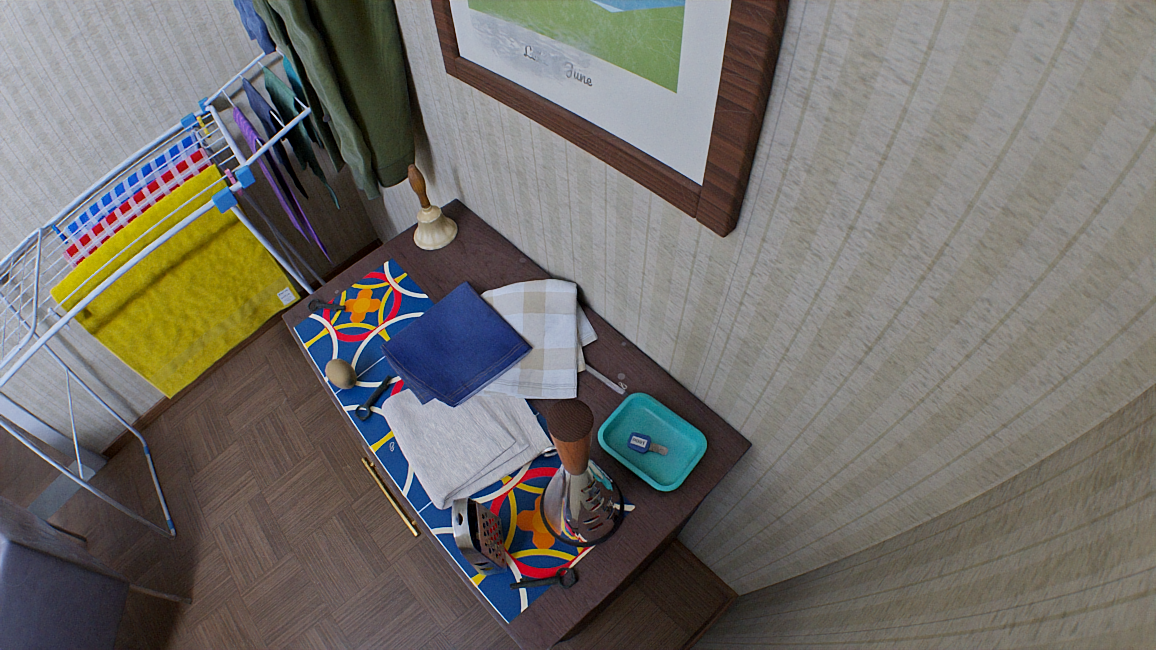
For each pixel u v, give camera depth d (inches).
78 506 52.27
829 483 22.76
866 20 9.72
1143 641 4.06
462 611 48.53
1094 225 7.91
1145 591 4.75
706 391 26.92
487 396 27.78
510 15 18.74
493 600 22.00
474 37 21.67
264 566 50.34
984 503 14.21
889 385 16.22
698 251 20.37
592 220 25.19
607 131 19.13
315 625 46.84
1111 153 6.80
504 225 34.22
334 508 54.87
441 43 23.45
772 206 15.89
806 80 12.07
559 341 29.54
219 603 47.19
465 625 47.67
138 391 56.97
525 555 23.25
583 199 24.60
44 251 37.62
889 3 9.01
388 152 32.21
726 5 11.85
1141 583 4.98
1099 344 9.02
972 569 11.82
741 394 24.37
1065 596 6.97
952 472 15.75
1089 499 8.34
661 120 16.63
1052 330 10.09
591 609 21.77
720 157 15.19
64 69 30.19
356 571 50.68
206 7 38.41
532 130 24.10
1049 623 6.87
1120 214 7.23
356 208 70.29
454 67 24.05
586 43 16.78
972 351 12.64
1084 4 5.63
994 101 8.48
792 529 28.80
